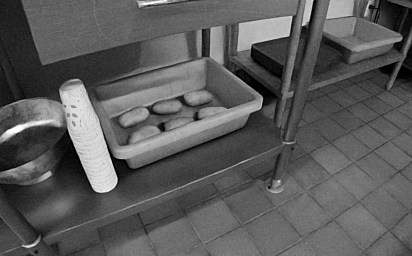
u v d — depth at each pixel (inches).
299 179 43.90
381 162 46.43
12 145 32.82
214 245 35.25
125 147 27.98
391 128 54.01
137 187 30.17
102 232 36.29
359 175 44.21
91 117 23.91
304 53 27.90
